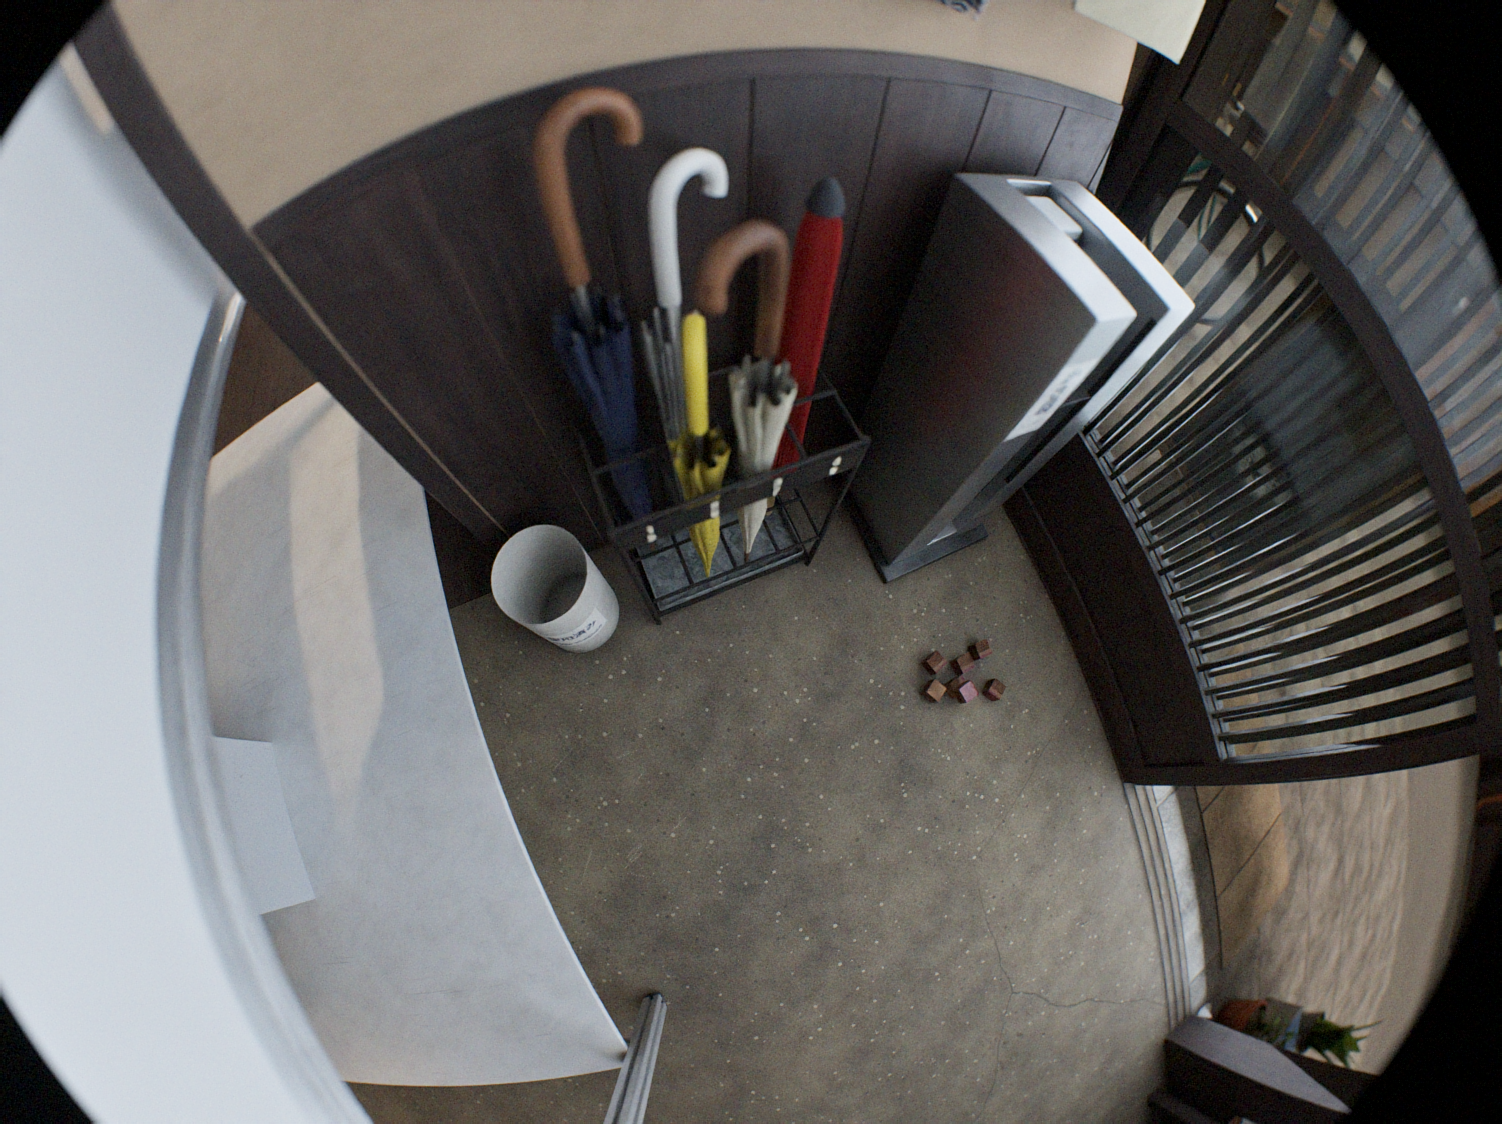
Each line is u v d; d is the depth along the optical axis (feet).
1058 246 1.318
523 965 2.135
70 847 0.222
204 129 0.439
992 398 1.897
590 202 1.292
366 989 1.974
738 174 1.370
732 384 1.696
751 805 3.139
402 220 1.048
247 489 3.071
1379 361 0.626
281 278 0.969
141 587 0.593
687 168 1.119
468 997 2.036
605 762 3.226
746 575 3.433
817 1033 2.573
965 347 1.919
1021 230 1.331
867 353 2.663
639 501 2.580
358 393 1.521
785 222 1.631
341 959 2.027
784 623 3.517
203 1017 0.292
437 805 2.416
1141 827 2.923
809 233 1.418
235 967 0.448
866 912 2.881
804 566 3.643
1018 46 0.947
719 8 0.792
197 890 0.469
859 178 1.503
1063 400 1.767
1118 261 1.402
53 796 0.228
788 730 3.293
